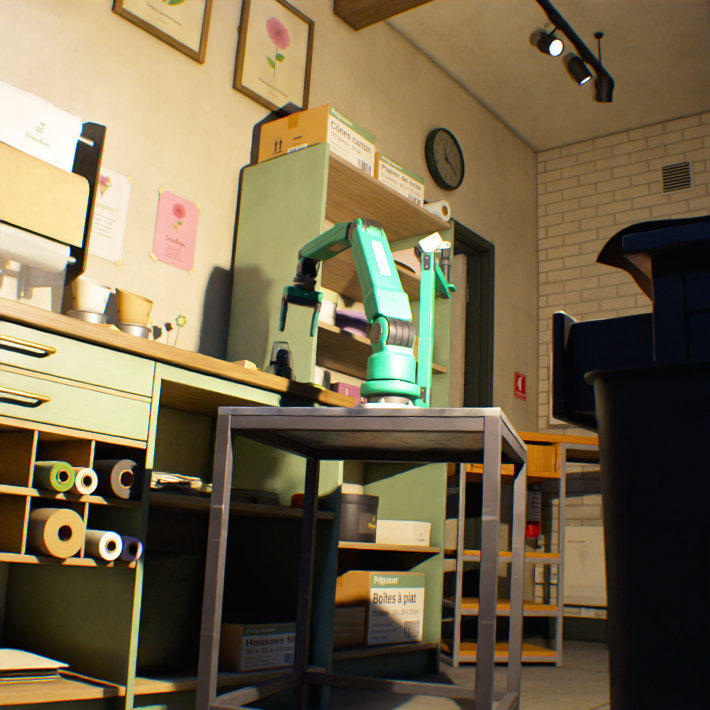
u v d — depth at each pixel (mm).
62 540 1691
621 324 1135
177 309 2826
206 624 1629
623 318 1135
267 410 1695
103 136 2269
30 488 1658
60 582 2012
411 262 3324
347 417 1641
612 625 655
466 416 1572
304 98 3444
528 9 3862
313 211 2807
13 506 1682
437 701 2492
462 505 3434
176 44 2896
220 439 1712
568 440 3580
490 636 1461
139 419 1888
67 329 1731
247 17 3206
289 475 2546
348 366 3299
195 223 2923
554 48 3537
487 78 4497
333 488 2429
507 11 3893
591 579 4408
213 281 2970
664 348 1037
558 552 3477
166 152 2849
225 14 3142
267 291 2865
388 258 2083
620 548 656
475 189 4585
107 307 2599
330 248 2305
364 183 3066
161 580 2004
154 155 2805
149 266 2748
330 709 2288
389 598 2956
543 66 4334
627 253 1061
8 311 1624
